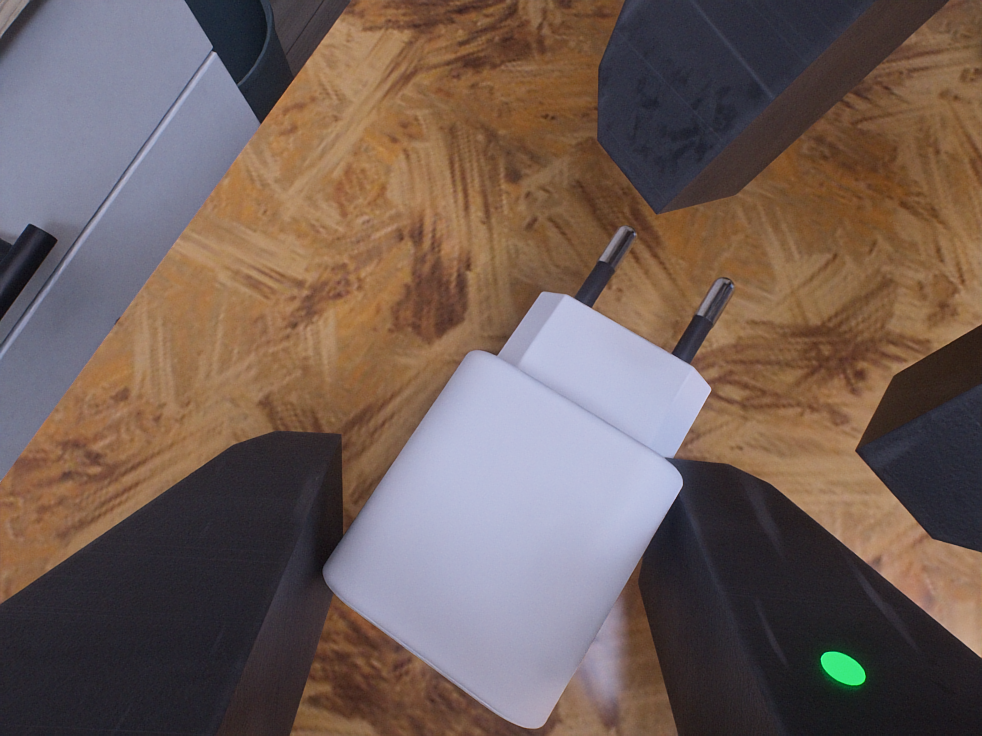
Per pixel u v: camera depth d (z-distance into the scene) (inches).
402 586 3.51
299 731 4.72
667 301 5.37
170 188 15.05
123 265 14.80
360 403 5.31
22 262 10.97
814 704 2.60
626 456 3.62
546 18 6.16
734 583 3.18
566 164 5.75
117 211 13.97
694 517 3.63
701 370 5.21
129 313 5.65
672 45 2.48
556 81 5.97
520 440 3.67
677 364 4.21
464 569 3.52
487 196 5.72
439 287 5.53
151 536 3.19
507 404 3.73
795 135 3.10
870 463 2.47
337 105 6.06
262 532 3.27
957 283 5.26
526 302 5.45
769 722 2.55
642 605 4.79
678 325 5.31
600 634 4.76
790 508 3.79
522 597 3.46
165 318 5.61
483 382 3.78
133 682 2.47
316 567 3.71
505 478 3.63
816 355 5.18
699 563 3.42
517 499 3.59
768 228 5.48
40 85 11.28
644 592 4.39
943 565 4.73
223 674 2.52
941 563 4.73
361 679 4.78
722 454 5.03
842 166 5.58
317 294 5.58
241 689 2.55
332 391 5.35
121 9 12.01
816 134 5.67
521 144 5.83
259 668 2.76
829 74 2.52
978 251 5.31
